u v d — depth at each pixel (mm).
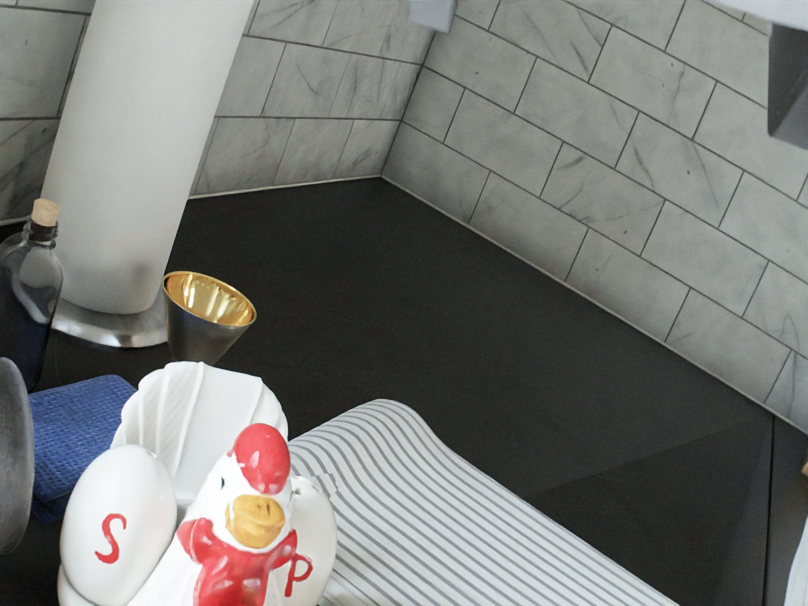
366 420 617
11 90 618
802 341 1121
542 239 1244
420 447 636
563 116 1209
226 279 772
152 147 566
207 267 776
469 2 1239
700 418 996
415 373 772
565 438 787
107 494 345
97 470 352
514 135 1240
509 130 1241
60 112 678
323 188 1143
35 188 691
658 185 1172
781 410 1143
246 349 677
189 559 345
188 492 412
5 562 384
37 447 445
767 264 1130
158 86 551
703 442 931
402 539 536
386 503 564
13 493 336
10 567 383
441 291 990
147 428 394
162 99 555
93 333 578
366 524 534
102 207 571
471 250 1188
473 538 571
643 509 727
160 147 569
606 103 1184
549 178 1229
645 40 1152
